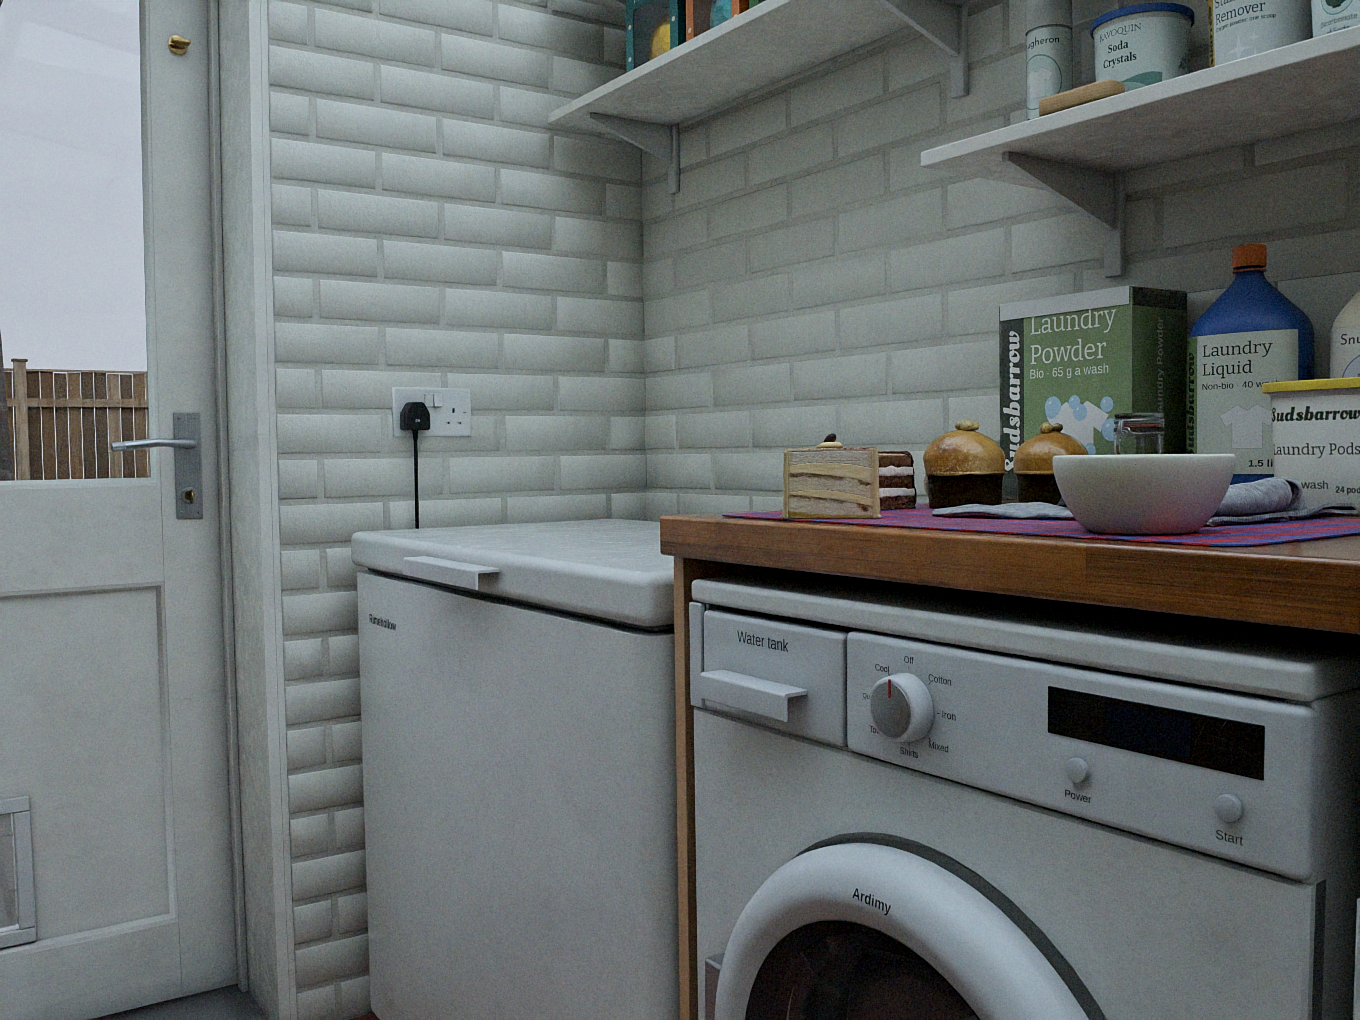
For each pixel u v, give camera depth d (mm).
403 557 1706
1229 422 1190
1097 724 740
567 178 2175
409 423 1980
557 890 1355
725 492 2083
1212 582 671
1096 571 736
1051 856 778
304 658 1918
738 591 1053
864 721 919
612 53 2221
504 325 2109
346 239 1938
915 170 1671
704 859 1116
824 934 935
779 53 1761
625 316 2256
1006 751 802
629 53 2053
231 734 2052
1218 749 671
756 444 2000
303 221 1896
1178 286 1338
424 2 2002
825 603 956
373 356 1971
